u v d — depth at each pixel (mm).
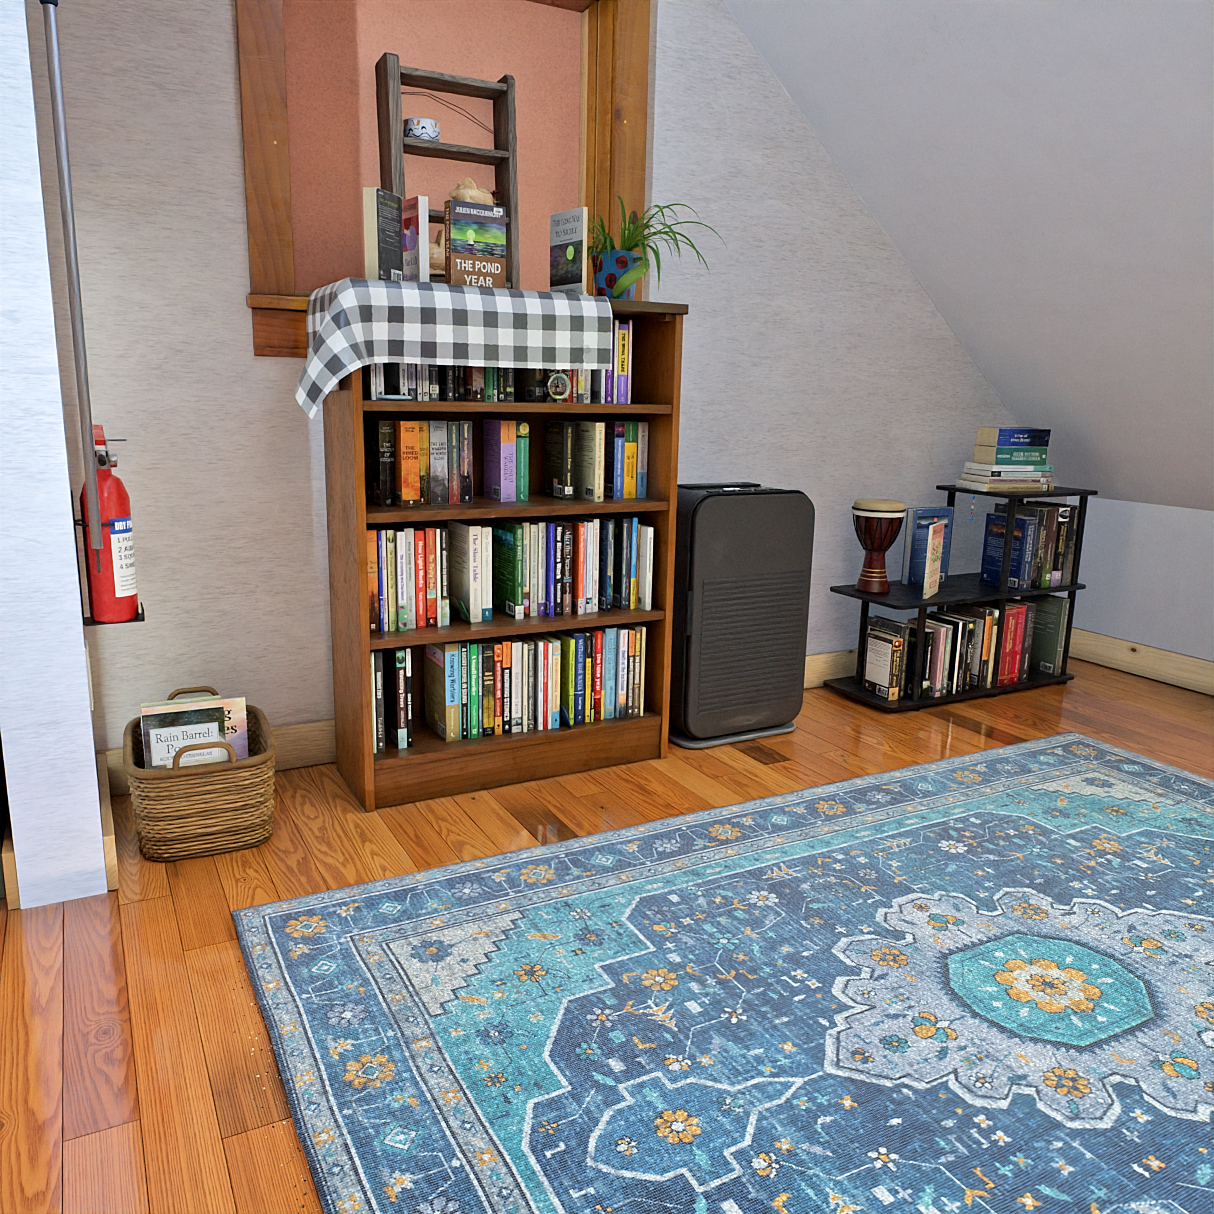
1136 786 2269
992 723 2710
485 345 1942
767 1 2346
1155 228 2213
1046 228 2416
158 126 1920
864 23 2225
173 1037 1339
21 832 1631
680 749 2462
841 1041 1350
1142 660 3196
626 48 2319
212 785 1816
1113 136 2077
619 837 1946
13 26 1418
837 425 2867
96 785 1672
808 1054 1322
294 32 2153
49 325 1510
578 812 2081
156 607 2090
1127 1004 1447
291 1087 1238
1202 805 2170
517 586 2186
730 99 2497
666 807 2116
